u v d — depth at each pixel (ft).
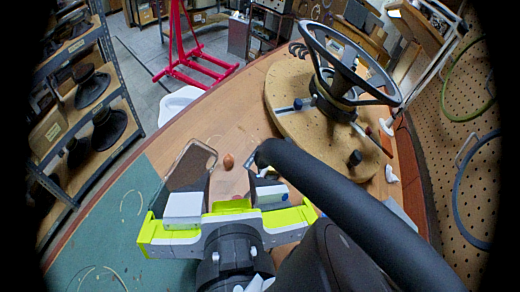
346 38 1.276
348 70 0.699
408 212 1.013
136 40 7.260
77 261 0.393
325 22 5.317
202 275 0.268
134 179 0.730
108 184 0.665
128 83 5.143
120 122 3.556
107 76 2.674
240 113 1.209
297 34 6.348
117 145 3.286
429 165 0.981
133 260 0.536
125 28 8.211
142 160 0.802
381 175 1.254
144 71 5.741
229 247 0.275
